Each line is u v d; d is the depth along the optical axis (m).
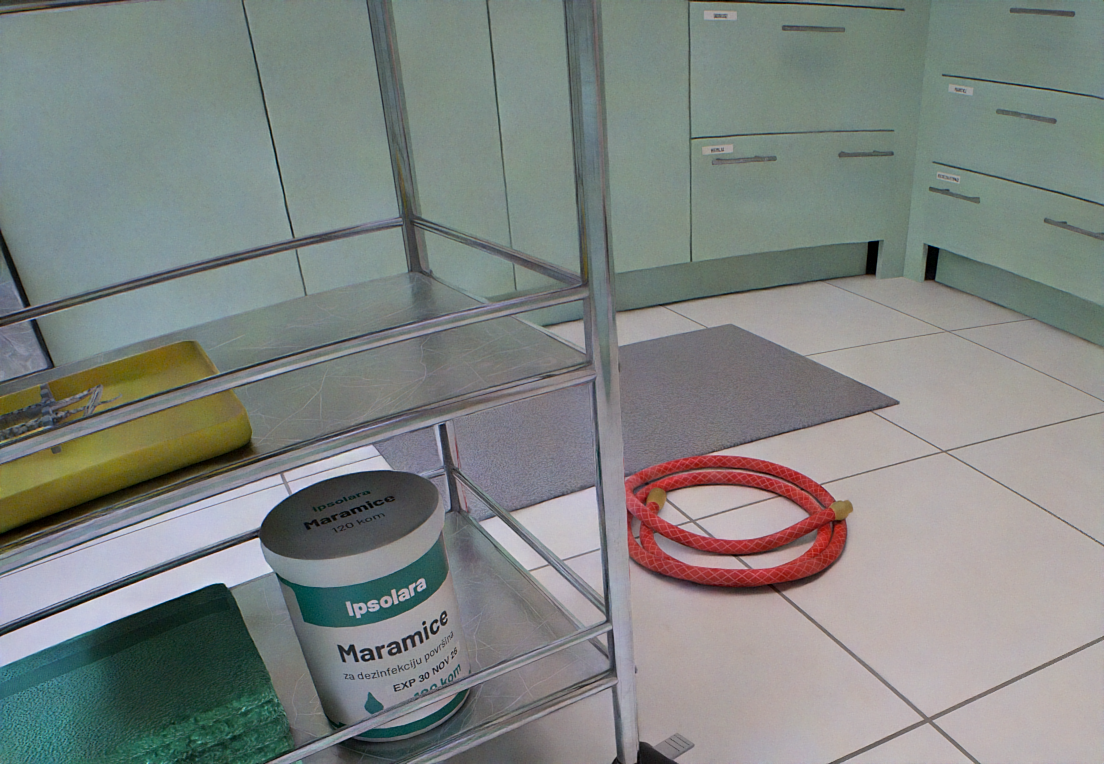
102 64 1.052
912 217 1.938
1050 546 1.085
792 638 0.941
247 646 0.541
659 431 1.320
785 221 1.792
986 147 1.662
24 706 0.502
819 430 1.336
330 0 1.146
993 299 1.897
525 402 1.421
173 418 0.451
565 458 1.256
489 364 0.493
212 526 1.163
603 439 0.518
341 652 0.540
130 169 1.154
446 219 1.458
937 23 1.624
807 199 1.782
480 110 1.363
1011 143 1.606
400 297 0.615
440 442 0.783
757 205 1.737
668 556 1.031
